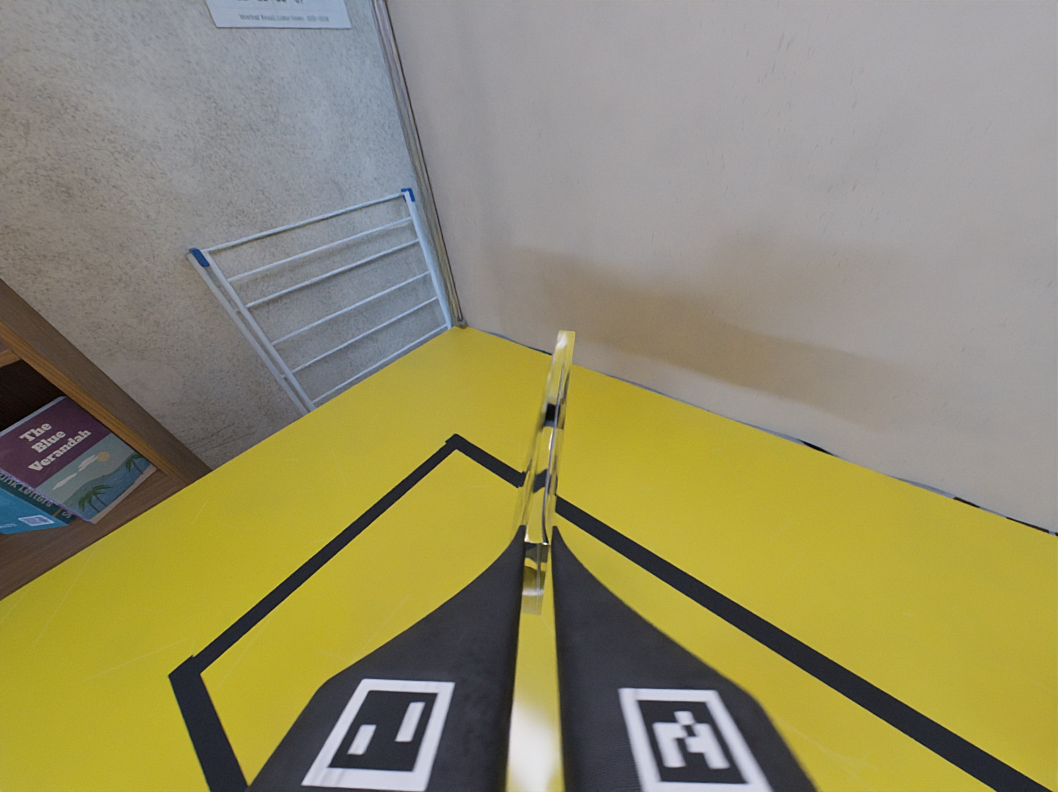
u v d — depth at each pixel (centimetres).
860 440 51.7
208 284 80.5
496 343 90.3
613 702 6.4
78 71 58.5
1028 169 30.4
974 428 42.9
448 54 57.8
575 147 53.2
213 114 72.6
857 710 33.5
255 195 82.6
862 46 31.9
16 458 54.0
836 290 43.8
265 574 49.6
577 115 50.5
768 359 53.5
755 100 38.5
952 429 44.2
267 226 86.5
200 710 38.3
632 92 45.1
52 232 62.6
